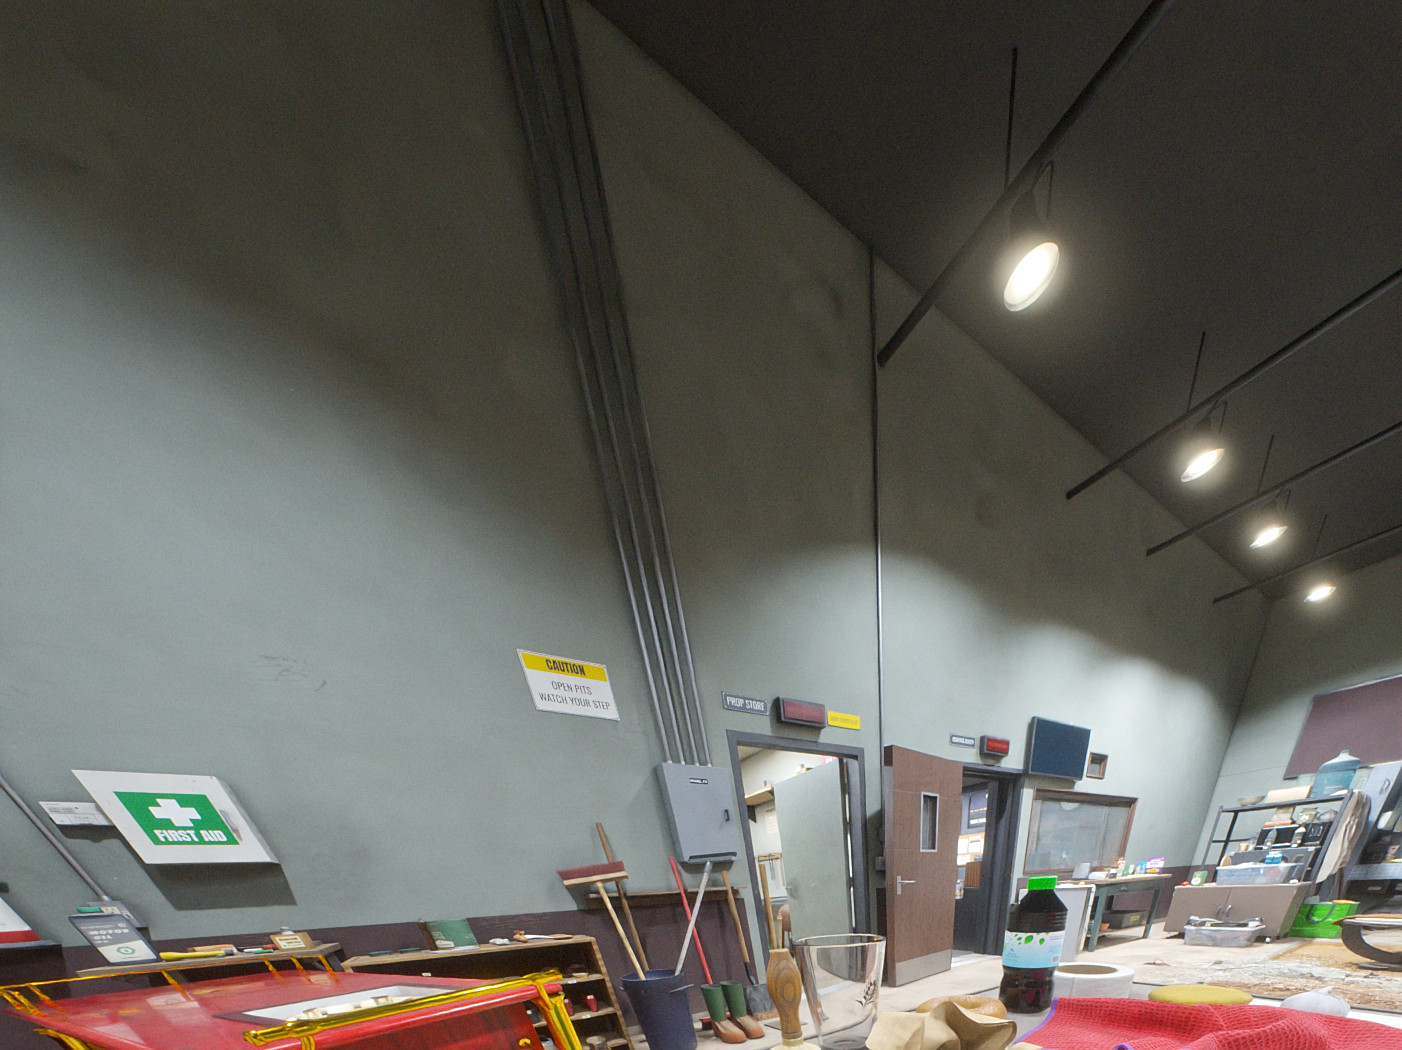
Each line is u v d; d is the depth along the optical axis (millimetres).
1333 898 5221
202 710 1588
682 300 1857
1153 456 3293
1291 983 3190
